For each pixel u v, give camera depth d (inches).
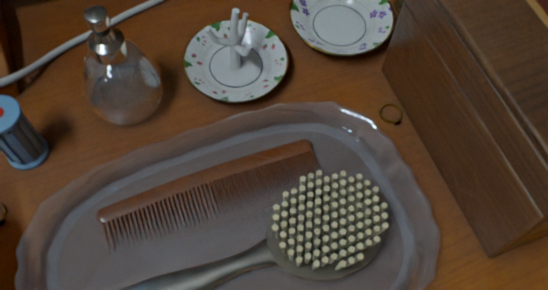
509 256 15.85
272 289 15.14
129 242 15.68
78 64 18.81
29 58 18.87
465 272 15.56
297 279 15.30
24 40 19.26
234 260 14.78
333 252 14.96
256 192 16.61
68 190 16.43
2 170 16.69
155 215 16.12
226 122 17.83
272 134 17.66
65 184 16.53
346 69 19.09
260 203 16.43
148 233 15.84
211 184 16.21
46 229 15.79
